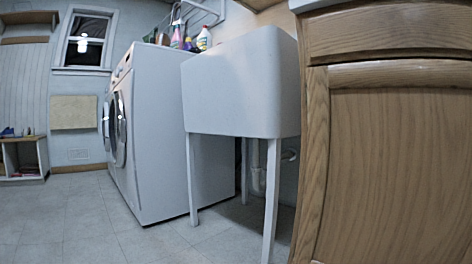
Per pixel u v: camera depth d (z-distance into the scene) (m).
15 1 0.631
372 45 0.284
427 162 0.215
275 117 0.512
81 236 0.613
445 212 0.164
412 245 0.210
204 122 0.736
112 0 1.701
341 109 0.358
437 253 0.149
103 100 1.836
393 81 0.262
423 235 0.195
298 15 0.421
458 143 0.158
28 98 1.130
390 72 0.264
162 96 0.886
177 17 1.350
